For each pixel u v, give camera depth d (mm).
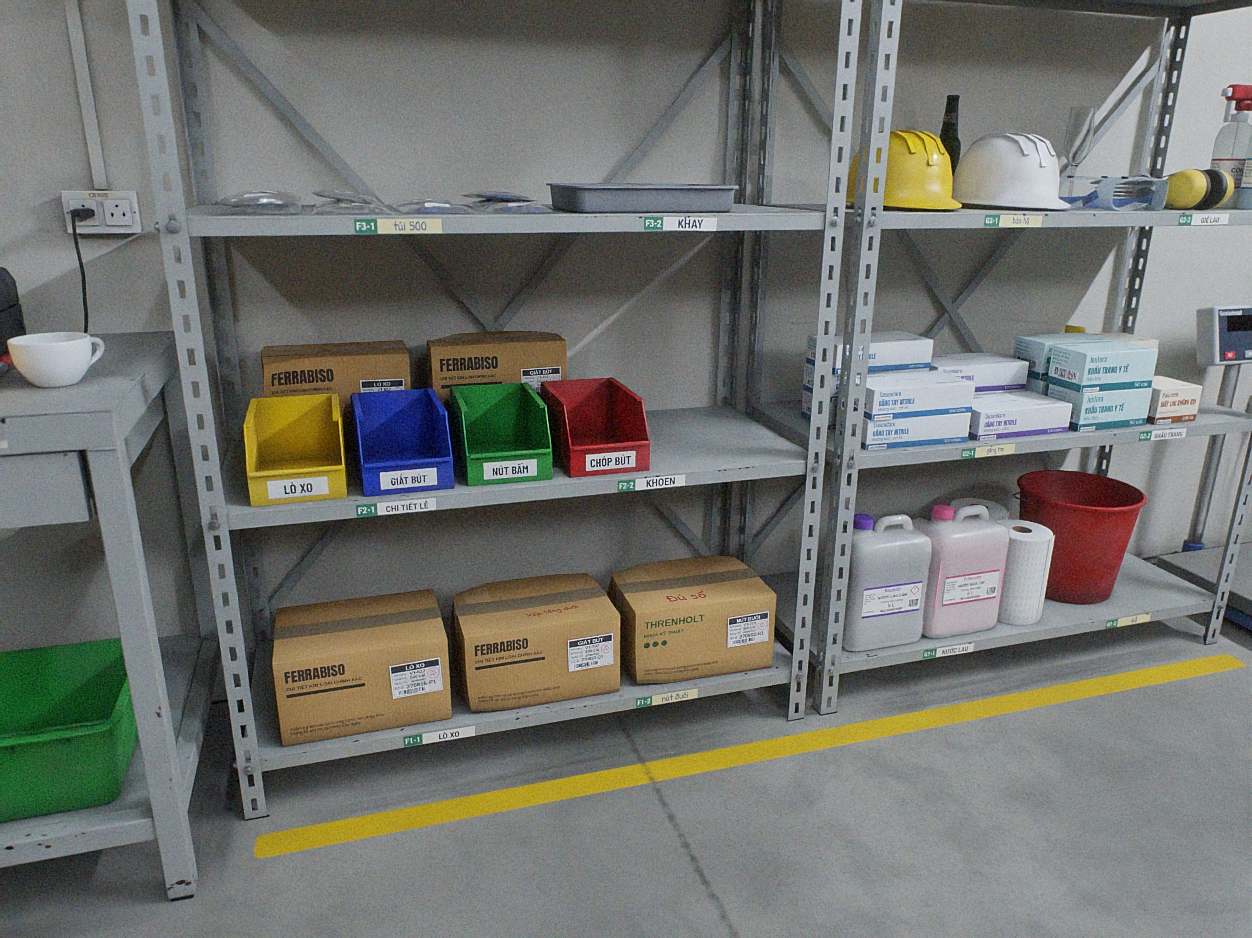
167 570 1905
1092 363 1913
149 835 1389
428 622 1714
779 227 1582
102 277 1709
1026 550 2025
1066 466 2560
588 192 1494
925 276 2209
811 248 2126
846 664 1924
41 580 1837
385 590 2063
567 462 1645
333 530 1961
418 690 1667
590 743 1839
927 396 1810
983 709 1969
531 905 1434
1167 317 2509
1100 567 2140
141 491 1843
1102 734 1885
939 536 1949
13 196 1629
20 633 1855
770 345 2169
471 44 1779
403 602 1792
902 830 1605
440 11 1745
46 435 1178
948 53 2083
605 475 1647
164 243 1303
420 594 1825
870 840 1580
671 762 1782
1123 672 2120
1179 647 2235
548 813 1638
